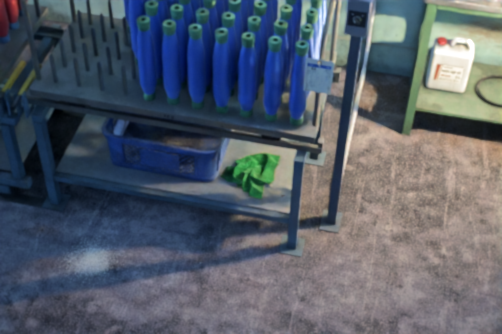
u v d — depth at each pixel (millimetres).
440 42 4055
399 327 3465
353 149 4171
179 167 3772
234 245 3741
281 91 3242
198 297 3546
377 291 3586
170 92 3328
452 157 4147
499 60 4364
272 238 3773
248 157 3835
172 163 3686
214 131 3411
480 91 4169
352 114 4302
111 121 3734
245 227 3814
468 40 4032
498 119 4067
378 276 3640
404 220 3861
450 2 3637
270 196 3680
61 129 4226
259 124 3318
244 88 3227
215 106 3385
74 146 3867
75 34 3687
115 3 4655
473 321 3492
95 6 4701
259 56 3251
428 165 4106
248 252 3716
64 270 3628
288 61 3362
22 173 3783
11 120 3544
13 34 3678
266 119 3334
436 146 4198
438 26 4303
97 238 3752
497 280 3639
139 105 3379
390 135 4245
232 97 3424
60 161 3799
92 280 3595
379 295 3572
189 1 3282
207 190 3697
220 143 3612
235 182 3709
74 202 3895
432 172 4074
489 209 3918
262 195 3675
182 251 3712
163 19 3345
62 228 3788
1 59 3559
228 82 3249
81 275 3612
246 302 3534
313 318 3486
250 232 3794
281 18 3232
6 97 3436
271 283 3603
